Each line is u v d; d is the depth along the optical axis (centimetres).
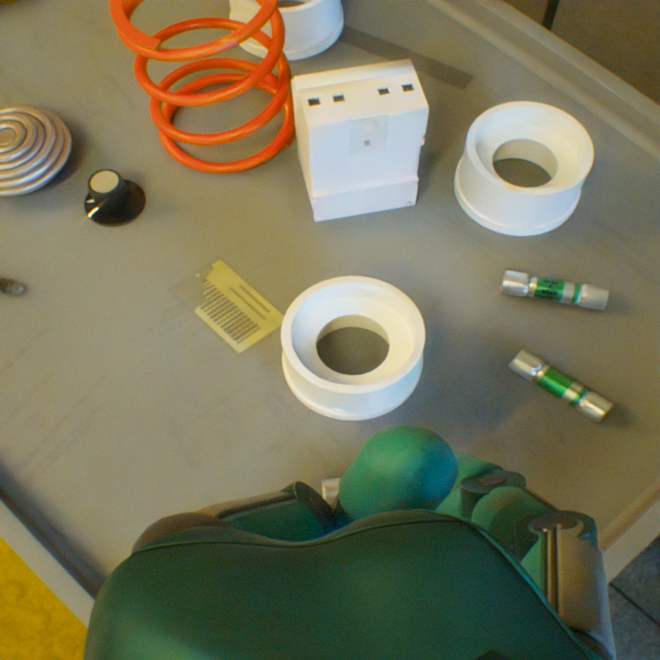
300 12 50.0
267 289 48.2
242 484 44.3
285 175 50.8
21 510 43.5
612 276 48.3
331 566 13.2
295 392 45.2
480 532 13.7
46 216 50.1
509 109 47.2
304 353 43.8
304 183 50.6
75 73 53.9
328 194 47.0
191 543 14.0
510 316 47.4
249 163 50.2
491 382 46.1
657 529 41.0
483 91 52.9
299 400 45.9
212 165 50.3
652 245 49.0
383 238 49.2
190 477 44.4
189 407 45.8
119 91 53.3
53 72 54.0
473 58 53.9
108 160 51.4
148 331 47.4
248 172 50.9
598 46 63.6
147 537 15.2
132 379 46.4
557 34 65.9
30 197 50.6
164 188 50.6
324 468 44.5
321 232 49.4
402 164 46.2
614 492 43.9
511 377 46.2
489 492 23.4
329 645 11.9
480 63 53.7
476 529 13.7
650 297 47.8
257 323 47.5
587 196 50.1
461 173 48.6
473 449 44.8
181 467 44.6
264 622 12.1
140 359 46.8
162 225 49.7
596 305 46.6
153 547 14.1
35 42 54.9
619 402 45.6
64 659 107.0
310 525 19.0
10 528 41.3
